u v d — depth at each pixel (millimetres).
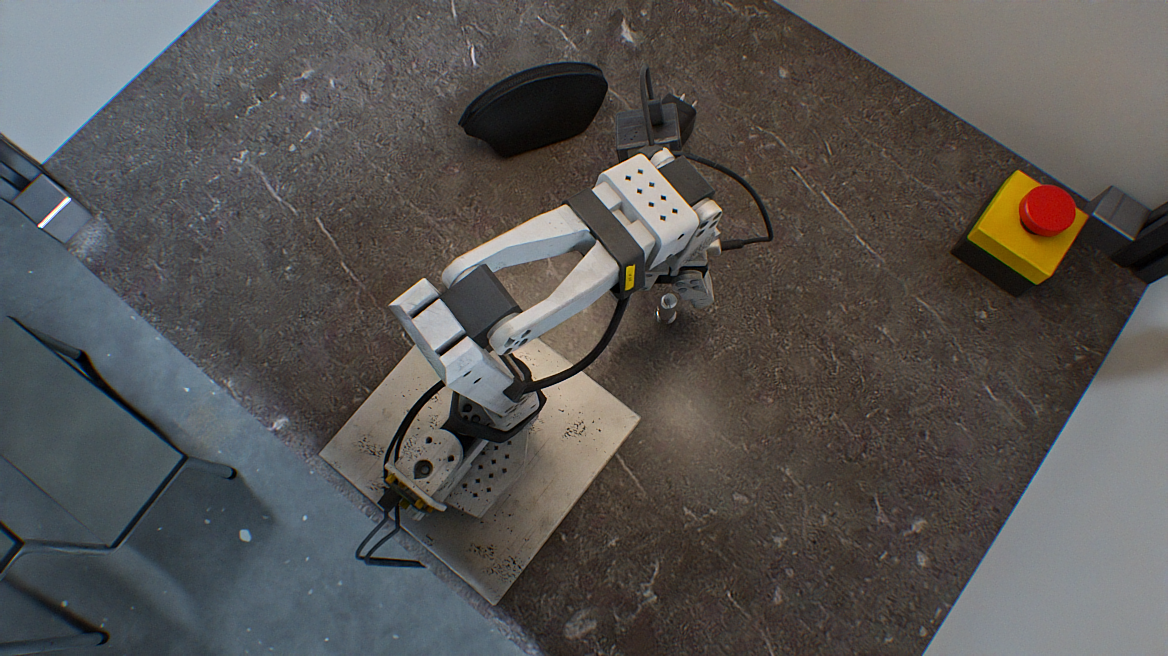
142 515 1305
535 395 519
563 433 623
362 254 678
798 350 650
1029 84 632
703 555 604
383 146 708
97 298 1637
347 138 711
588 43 737
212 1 750
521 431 598
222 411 1566
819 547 605
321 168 702
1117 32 547
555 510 606
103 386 1582
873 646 583
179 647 1438
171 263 677
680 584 598
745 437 630
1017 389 639
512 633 589
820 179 695
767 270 670
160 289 670
